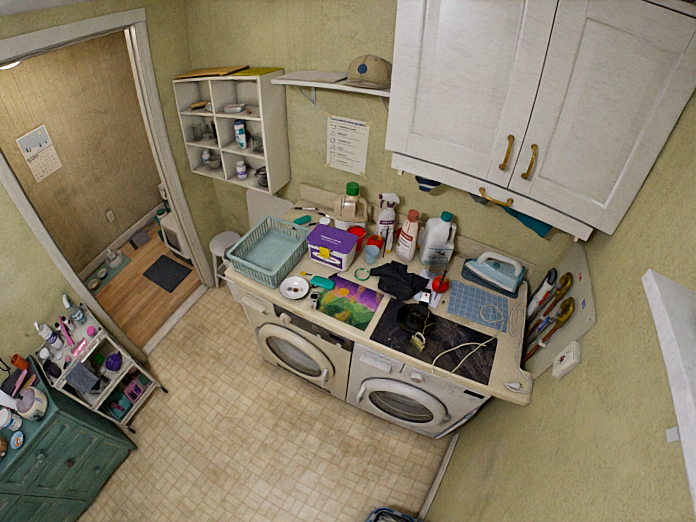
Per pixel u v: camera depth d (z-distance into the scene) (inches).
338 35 38.24
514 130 26.02
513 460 28.71
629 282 20.26
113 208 96.99
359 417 66.09
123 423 53.74
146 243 107.90
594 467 14.55
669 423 9.85
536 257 46.59
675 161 15.06
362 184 56.23
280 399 68.84
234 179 63.24
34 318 37.91
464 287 48.43
